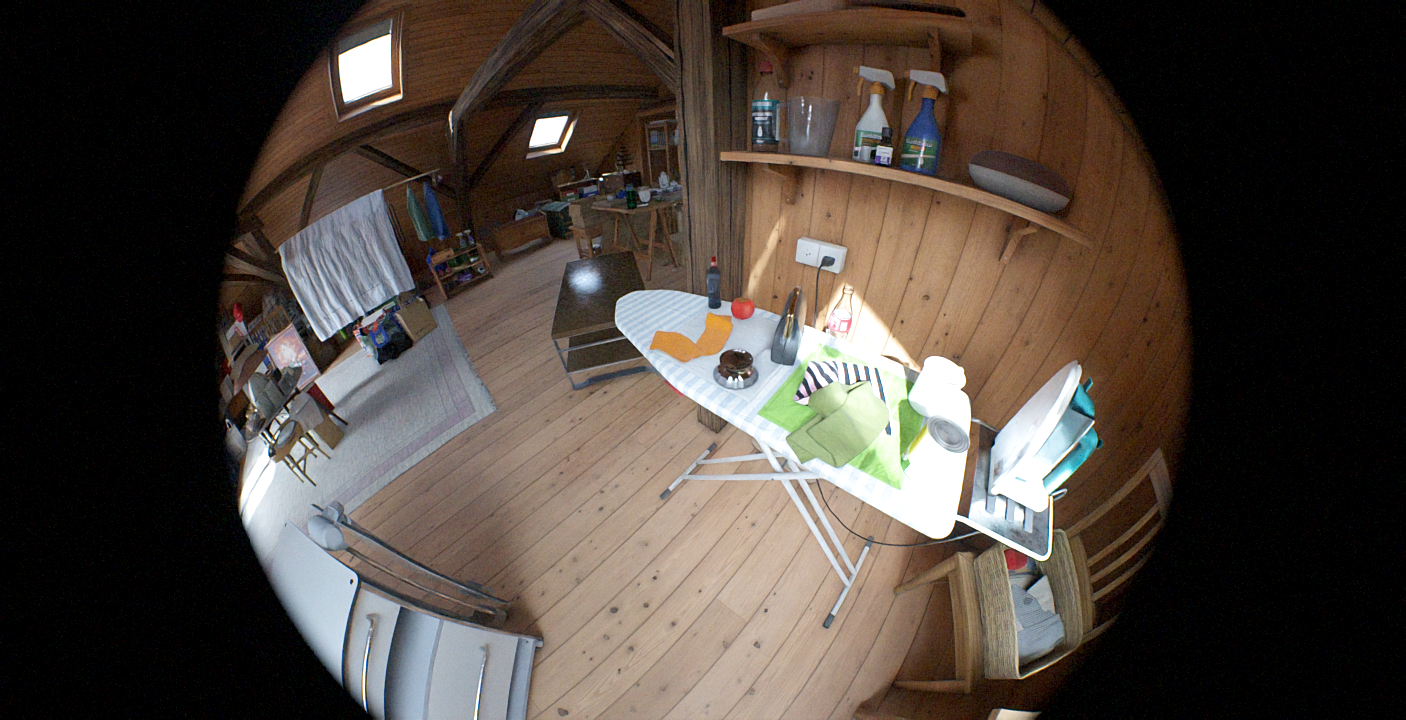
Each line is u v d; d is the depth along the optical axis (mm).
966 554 608
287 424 995
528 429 1607
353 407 1683
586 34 2364
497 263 4038
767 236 988
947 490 396
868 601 883
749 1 553
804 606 906
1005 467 354
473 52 1773
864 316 898
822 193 787
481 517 1168
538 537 1125
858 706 584
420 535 1039
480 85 1431
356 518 1008
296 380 1171
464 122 2185
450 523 1119
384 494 1170
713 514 1230
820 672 709
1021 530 323
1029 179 333
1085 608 261
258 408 802
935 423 390
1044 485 336
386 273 2392
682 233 3529
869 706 574
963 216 567
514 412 1710
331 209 2058
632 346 1929
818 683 679
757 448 1482
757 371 646
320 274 1736
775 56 577
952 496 387
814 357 677
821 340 729
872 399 543
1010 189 374
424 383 1922
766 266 1056
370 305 2336
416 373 2022
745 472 1388
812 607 899
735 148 818
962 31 261
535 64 2447
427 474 1318
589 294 1936
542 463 1432
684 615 908
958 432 372
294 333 1698
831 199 779
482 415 1677
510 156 3958
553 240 4681
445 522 1119
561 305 1838
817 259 869
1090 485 503
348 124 1362
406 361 2163
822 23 409
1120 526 389
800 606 908
